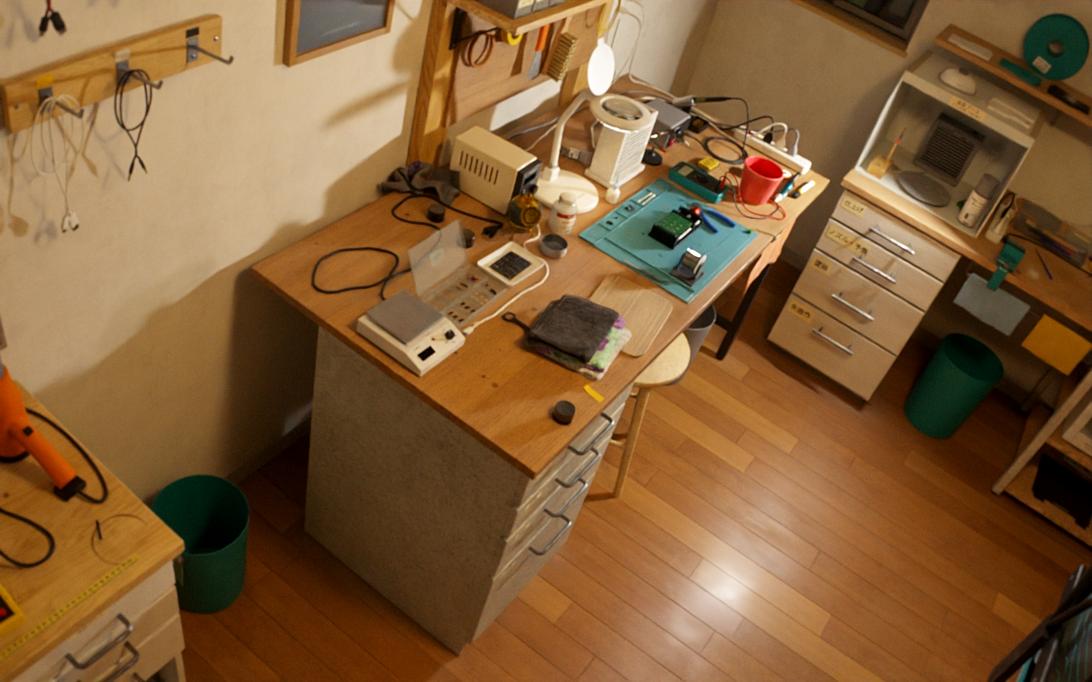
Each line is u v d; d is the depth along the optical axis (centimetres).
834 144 323.4
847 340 290.8
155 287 162.8
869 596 244.7
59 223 135.5
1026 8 263.1
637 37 281.1
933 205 265.9
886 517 268.2
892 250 267.3
